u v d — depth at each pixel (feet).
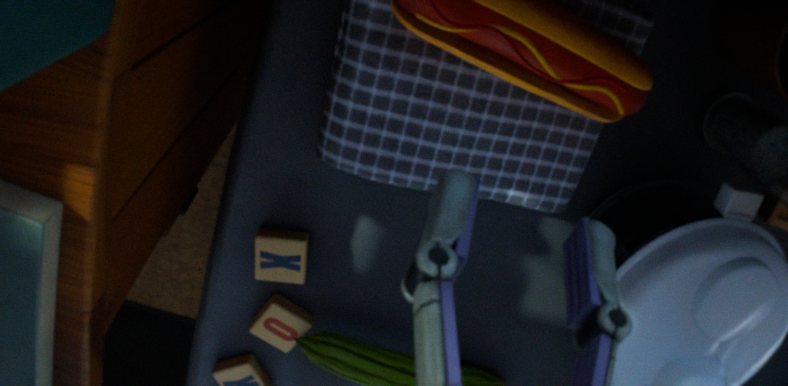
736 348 1.162
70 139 0.770
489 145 1.091
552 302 1.542
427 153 1.083
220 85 1.811
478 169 1.117
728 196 1.085
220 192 4.102
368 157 1.085
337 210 1.393
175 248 4.323
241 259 1.456
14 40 0.435
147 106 1.061
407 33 0.984
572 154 1.118
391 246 1.445
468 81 1.020
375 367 1.475
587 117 1.083
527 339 1.604
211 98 1.738
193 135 1.611
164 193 1.439
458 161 1.100
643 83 0.904
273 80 1.237
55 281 0.876
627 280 1.130
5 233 0.760
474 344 1.607
